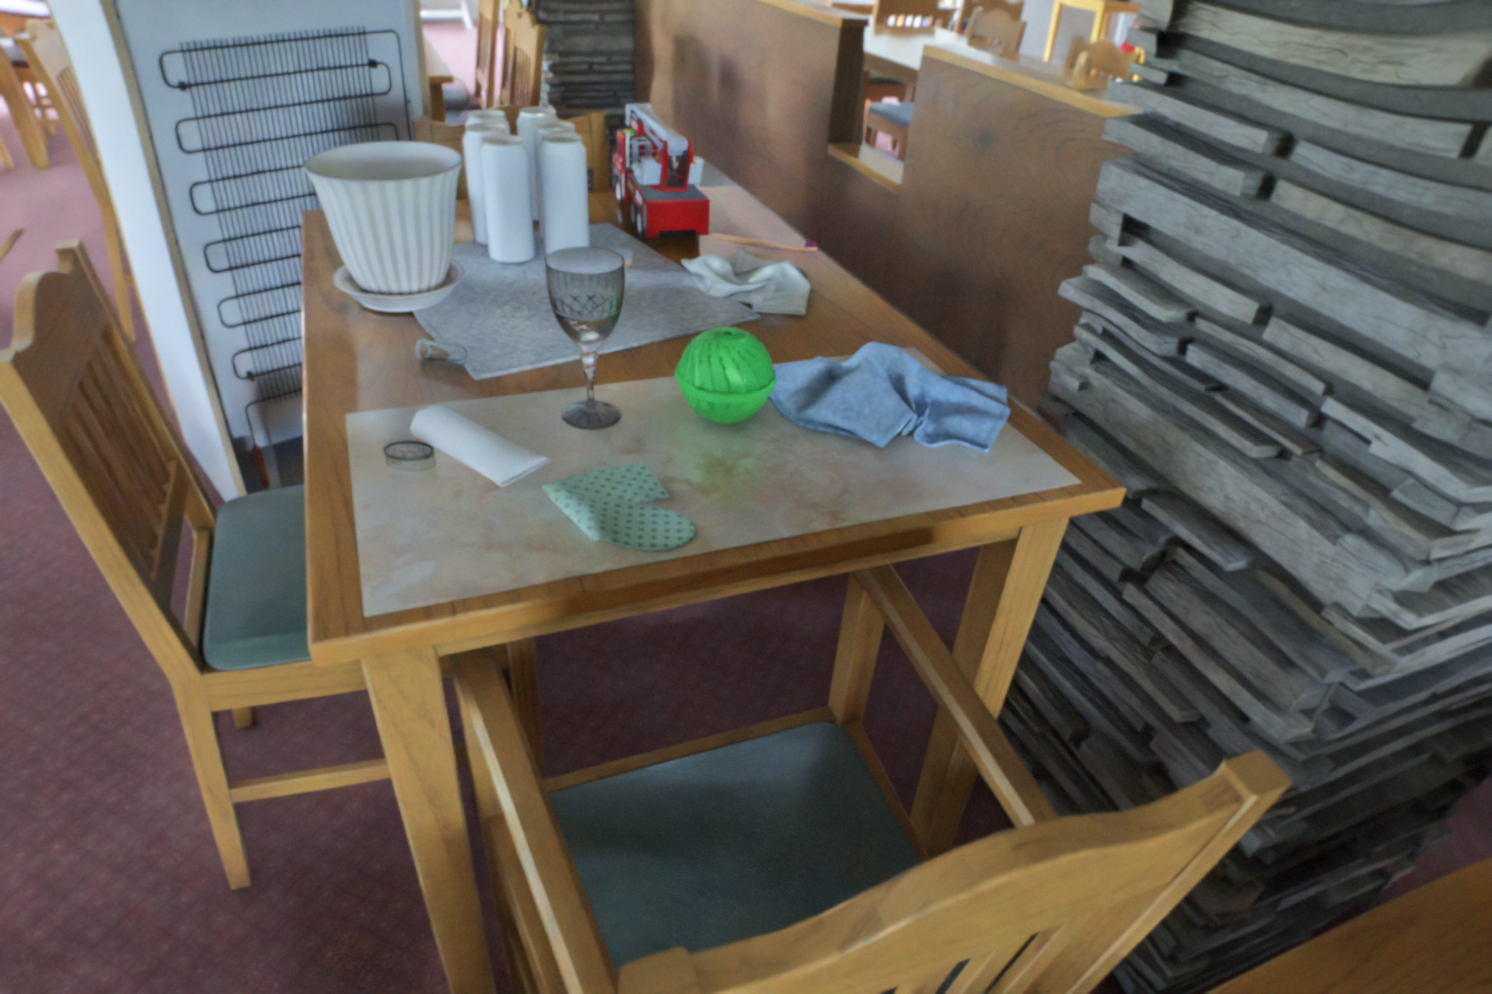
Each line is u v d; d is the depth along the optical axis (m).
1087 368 1.095
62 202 3.801
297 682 1.125
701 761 0.976
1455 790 1.188
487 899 1.320
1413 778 1.077
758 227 1.538
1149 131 0.918
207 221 1.659
